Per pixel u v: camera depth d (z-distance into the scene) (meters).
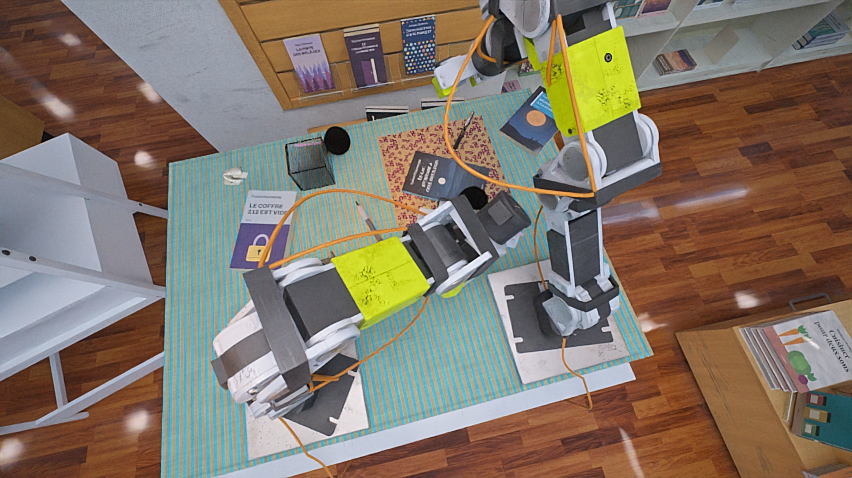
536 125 0.765
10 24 2.226
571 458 1.317
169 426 0.571
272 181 0.737
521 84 1.856
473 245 0.364
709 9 1.536
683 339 1.407
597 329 0.593
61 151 0.896
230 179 0.720
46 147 0.902
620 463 1.309
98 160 0.980
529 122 0.769
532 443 1.337
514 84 1.822
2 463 1.339
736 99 1.922
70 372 1.456
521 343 0.587
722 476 1.289
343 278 0.286
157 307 1.549
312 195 0.355
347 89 1.171
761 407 1.128
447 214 0.378
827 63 2.006
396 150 0.756
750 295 1.530
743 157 1.786
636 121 0.310
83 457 1.342
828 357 1.052
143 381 1.438
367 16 0.946
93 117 1.943
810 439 1.018
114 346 1.491
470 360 0.601
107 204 0.917
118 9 0.817
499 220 0.375
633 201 1.704
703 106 1.908
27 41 2.168
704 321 1.492
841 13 2.013
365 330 0.622
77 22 2.223
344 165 0.749
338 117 1.326
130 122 1.926
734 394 1.220
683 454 1.316
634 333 0.614
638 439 1.336
